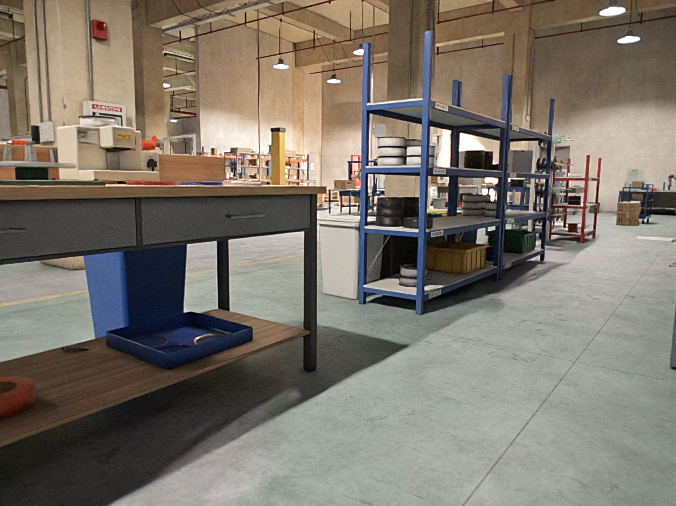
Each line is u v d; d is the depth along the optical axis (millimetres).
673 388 2146
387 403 1970
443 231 3465
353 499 1372
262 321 2389
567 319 3226
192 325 2297
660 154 14872
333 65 21673
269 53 19441
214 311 2562
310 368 2277
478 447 1649
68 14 4530
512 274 4810
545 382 2196
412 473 1497
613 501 1375
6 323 3004
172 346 1989
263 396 2022
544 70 16578
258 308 3421
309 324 2254
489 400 2008
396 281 3697
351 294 3718
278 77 19947
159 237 1593
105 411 1877
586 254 6247
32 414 1421
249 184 1925
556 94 16428
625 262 5633
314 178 22289
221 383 2148
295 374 2257
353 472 1499
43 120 4833
